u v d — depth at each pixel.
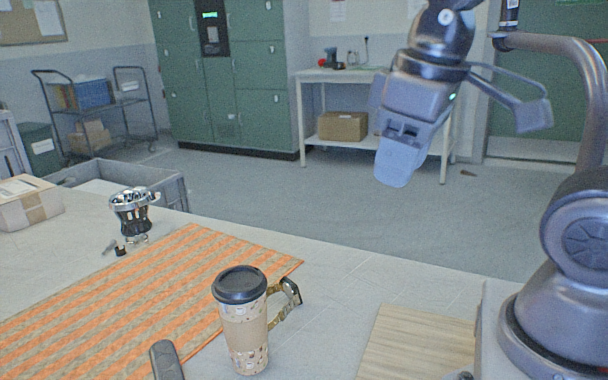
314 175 3.554
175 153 4.423
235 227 1.088
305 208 2.958
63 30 3.979
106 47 4.424
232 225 1.100
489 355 0.399
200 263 0.929
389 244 2.432
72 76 4.136
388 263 0.889
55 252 1.026
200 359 0.670
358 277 0.849
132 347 0.698
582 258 0.325
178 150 4.521
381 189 3.185
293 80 3.664
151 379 0.632
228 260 0.933
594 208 0.311
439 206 2.851
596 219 0.308
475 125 3.432
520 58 3.289
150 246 1.015
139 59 4.821
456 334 0.662
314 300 0.789
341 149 4.134
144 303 0.807
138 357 0.676
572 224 0.320
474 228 2.542
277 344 0.689
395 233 2.546
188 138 4.396
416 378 0.589
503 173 3.326
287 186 3.363
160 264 0.935
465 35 0.347
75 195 1.373
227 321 0.588
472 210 2.765
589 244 0.316
